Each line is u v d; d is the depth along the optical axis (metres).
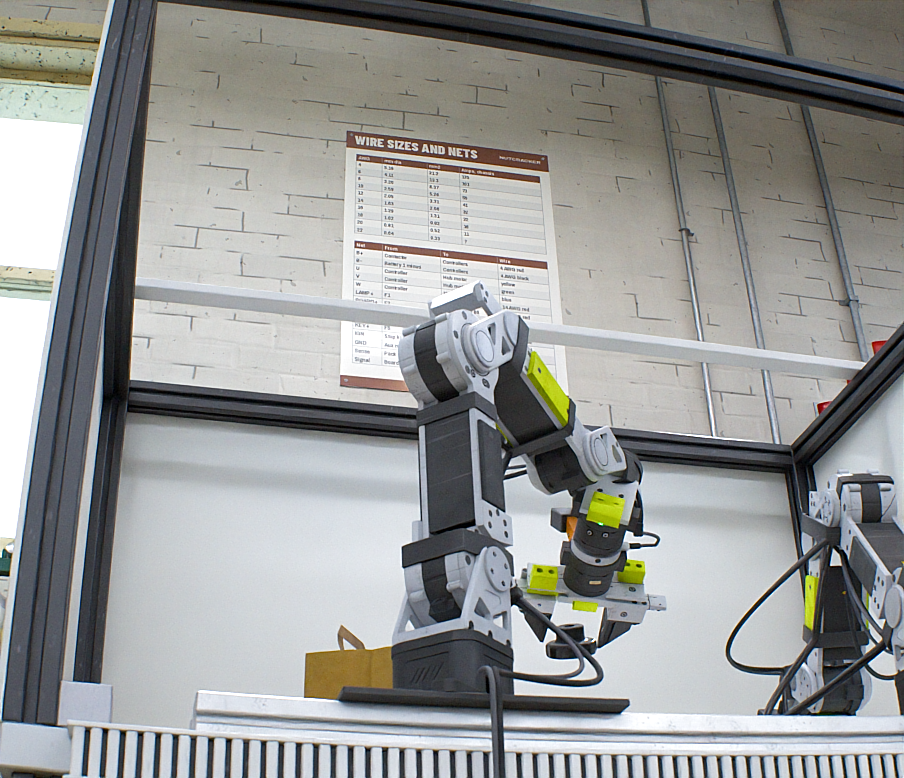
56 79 3.473
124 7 1.256
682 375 3.272
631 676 2.041
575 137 3.617
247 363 3.023
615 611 1.519
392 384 3.072
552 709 0.999
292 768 0.889
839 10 4.150
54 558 0.955
